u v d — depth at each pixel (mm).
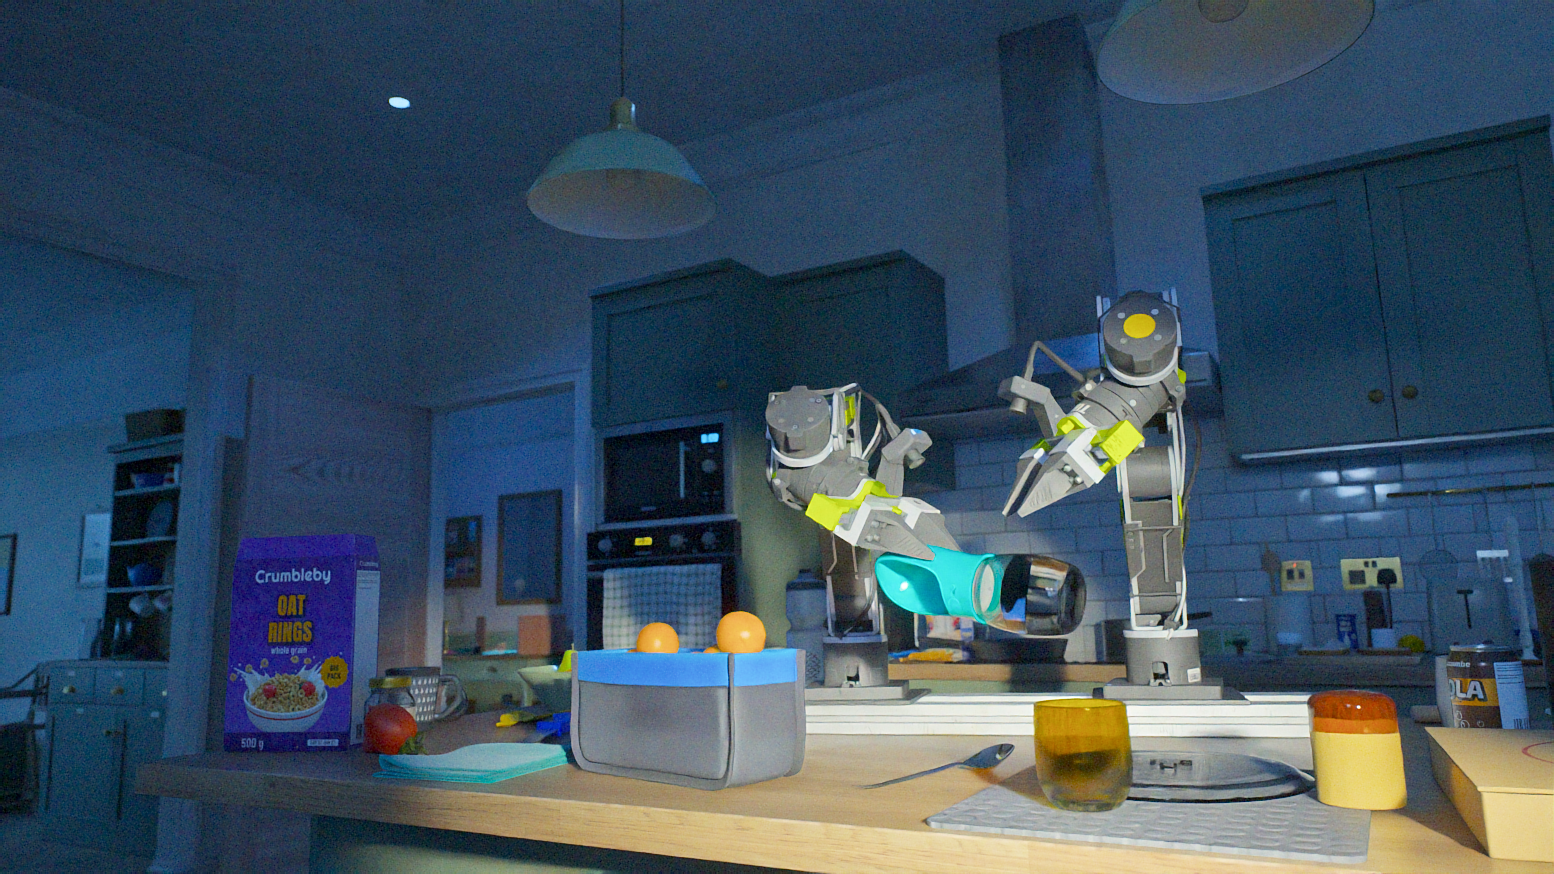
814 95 3767
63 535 6416
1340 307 2716
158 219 4103
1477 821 725
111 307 6056
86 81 3517
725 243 4157
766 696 1045
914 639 3368
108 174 3939
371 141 4028
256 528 4024
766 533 3381
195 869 3936
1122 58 1309
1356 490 2927
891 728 1398
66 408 6598
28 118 3668
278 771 1235
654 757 1083
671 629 1203
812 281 3530
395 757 1190
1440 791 912
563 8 3173
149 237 4064
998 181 3601
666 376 3470
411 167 4274
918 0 3187
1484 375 2537
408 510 4693
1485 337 2547
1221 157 3236
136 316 6132
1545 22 2851
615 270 4431
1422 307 2622
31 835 5433
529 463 7495
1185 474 3161
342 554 1440
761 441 3417
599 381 3604
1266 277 2816
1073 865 755
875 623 1471
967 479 3509
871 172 3861
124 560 5773
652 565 3358
